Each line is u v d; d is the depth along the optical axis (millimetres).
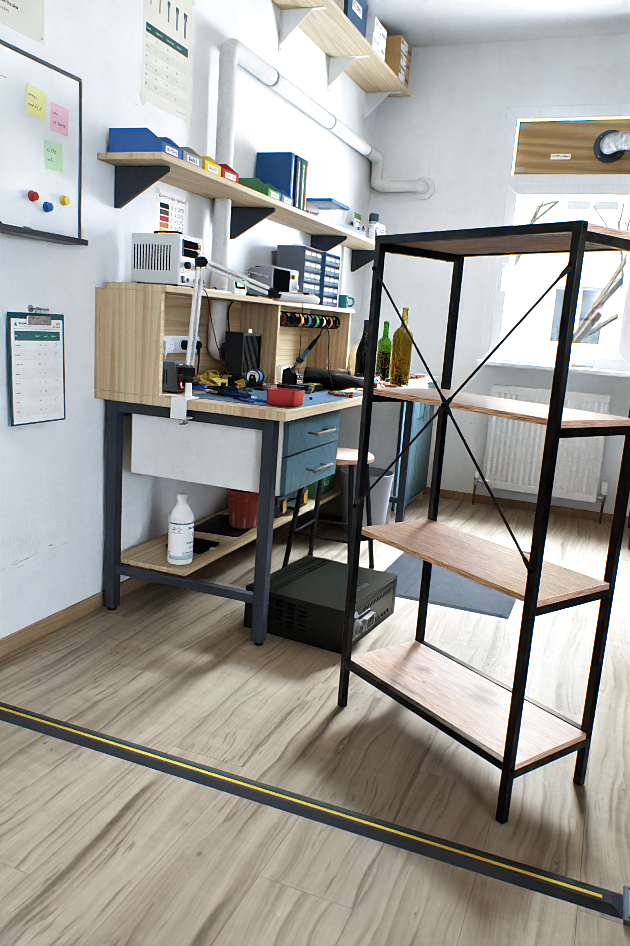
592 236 1431
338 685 2241
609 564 1717
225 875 1447
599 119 4231
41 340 2213
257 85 3246
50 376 2265
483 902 1425
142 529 2893
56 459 2386
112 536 2612
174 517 2599
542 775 1854
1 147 2003
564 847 1597
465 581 3249
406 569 3353
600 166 4266
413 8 3969
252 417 2309
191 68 2776
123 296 2410
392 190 4607
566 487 4480
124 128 2332
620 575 3508
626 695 2310
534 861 1547
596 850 1594
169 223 2777
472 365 4684
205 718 2004
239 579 3085
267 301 3011
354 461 3035
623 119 4187
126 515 2782
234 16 3000
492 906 1417
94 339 2478
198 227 2967
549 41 4243
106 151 2406
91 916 1326
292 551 3512
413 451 4321
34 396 2212
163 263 2456
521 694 1598
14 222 2081
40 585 2398
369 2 3934
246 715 2034
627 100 4148
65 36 2174
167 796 1670
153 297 2371
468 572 1720
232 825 1590
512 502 4716
